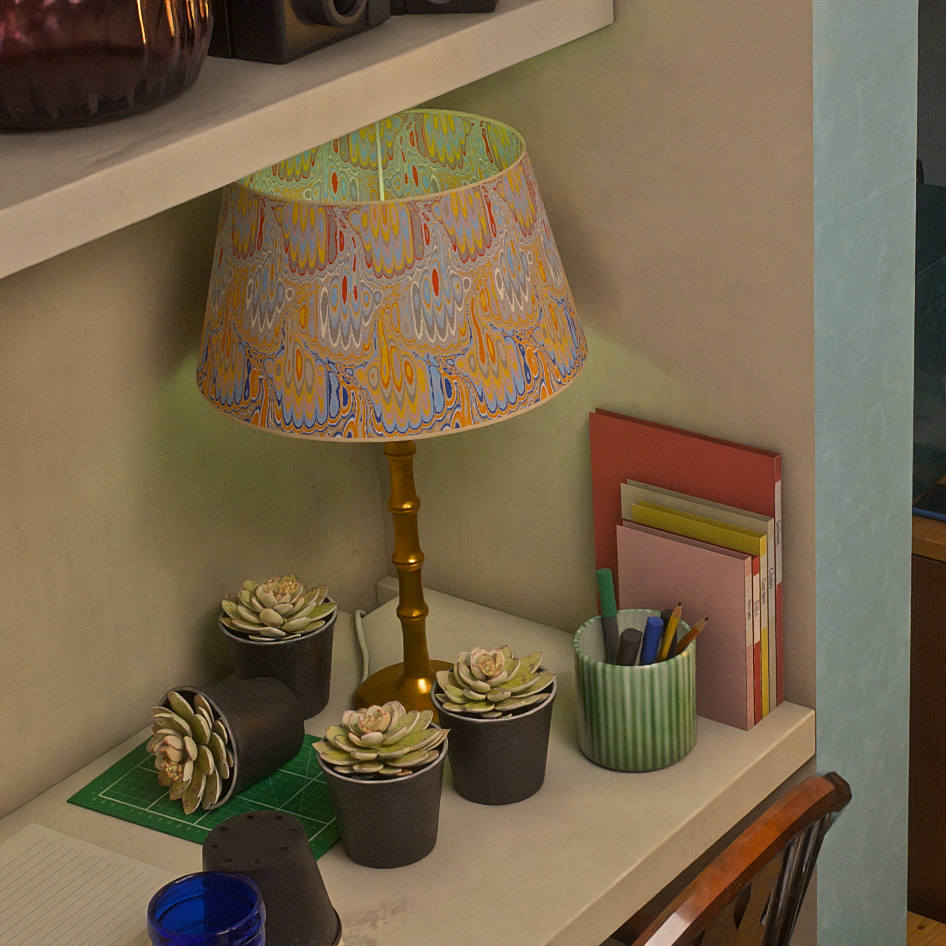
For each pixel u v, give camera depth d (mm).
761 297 2019
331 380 1894
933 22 3112
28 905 1925
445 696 2020
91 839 2009
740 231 2009
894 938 2379
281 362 1908
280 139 1708
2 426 1958
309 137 1732
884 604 2210
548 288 1964
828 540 2095
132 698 2148
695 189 2021
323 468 2298
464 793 2034
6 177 1575
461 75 1859
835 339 2032
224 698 2017
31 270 1950
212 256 2117
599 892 1907
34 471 1997
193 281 2104
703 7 1953
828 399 2043
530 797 2035
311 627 2133
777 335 2023
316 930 1781
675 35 1979
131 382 2067
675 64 1989
